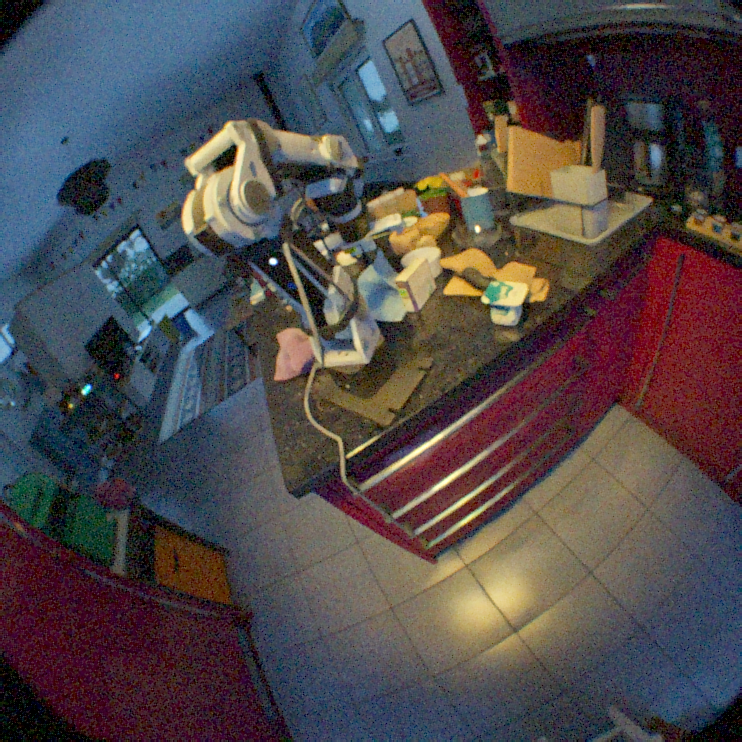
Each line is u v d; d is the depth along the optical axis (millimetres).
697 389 611
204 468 1779
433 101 1601
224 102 3696
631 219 556
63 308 2079
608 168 543
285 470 402
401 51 1397
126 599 458
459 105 1454
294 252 281
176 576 832
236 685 505
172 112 2781
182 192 4245
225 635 696
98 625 287
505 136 741
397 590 918
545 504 969
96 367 2063
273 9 1513
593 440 1059
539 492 1013
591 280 457
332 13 1443
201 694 362
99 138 1877
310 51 2163
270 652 784
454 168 1955
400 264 758
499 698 468
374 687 616
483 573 867
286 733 426
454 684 565
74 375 1984
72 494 620
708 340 520
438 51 1202
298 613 923
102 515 675
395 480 504
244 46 2086
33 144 830
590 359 653
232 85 3143
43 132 844
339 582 1003
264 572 1110
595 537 785
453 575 900
